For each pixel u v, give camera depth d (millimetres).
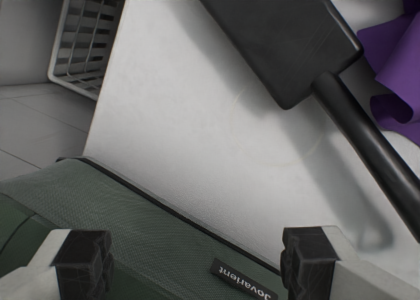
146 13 240
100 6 950
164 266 194
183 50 241
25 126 664
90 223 194
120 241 194
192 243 228
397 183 186
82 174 235
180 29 238
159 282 176
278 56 200
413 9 199
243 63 234
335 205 243
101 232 93
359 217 241
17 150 572
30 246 161
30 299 75
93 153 273
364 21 214
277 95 205
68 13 925
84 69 1002
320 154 237
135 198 241
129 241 199
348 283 81
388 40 205
